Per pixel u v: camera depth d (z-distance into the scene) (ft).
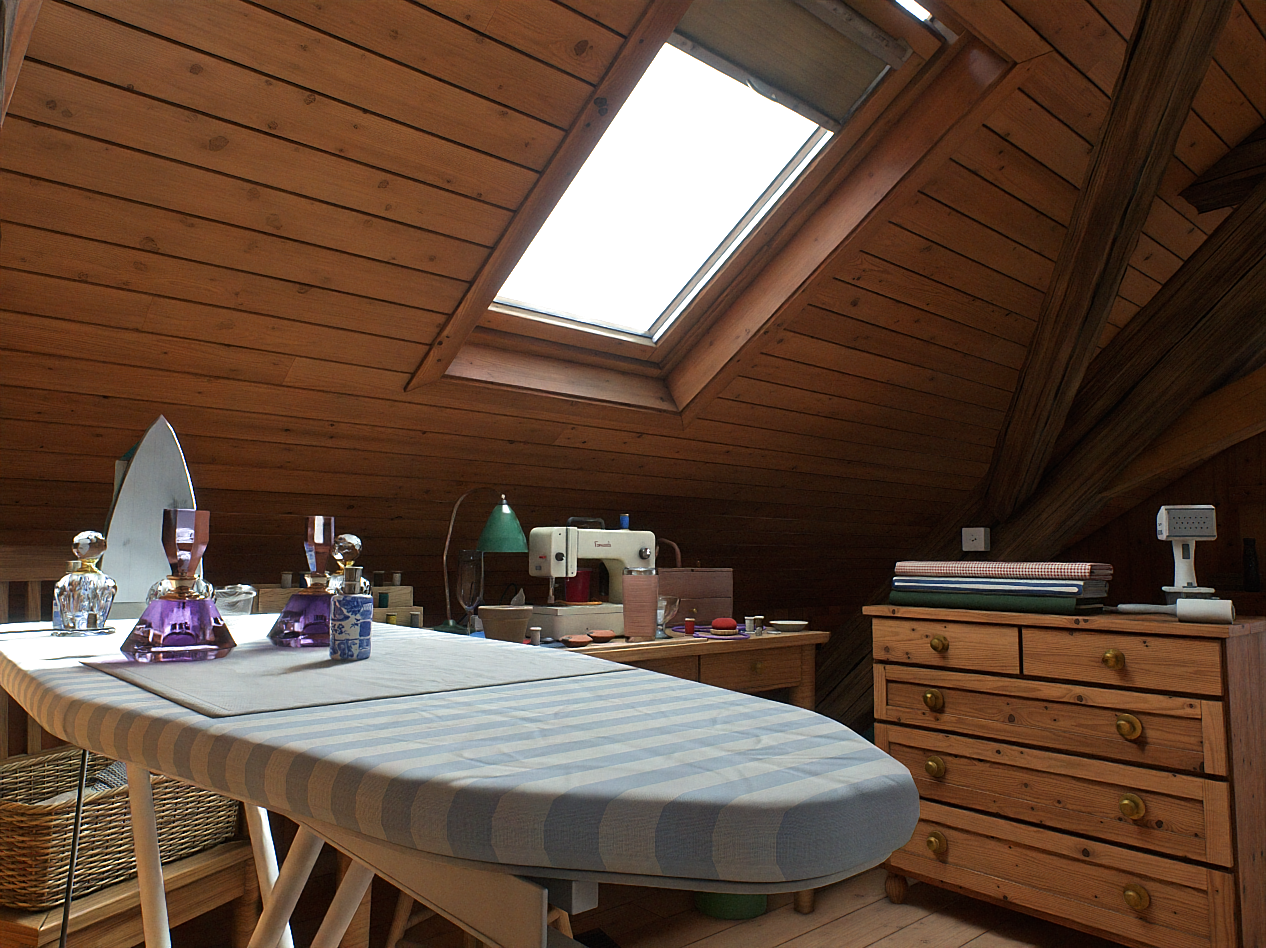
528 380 7.084
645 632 6.802
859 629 10.376
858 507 11.799
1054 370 7.510
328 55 4.277
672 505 9.737
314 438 6.622
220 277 5.124
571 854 0.973
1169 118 5.804
